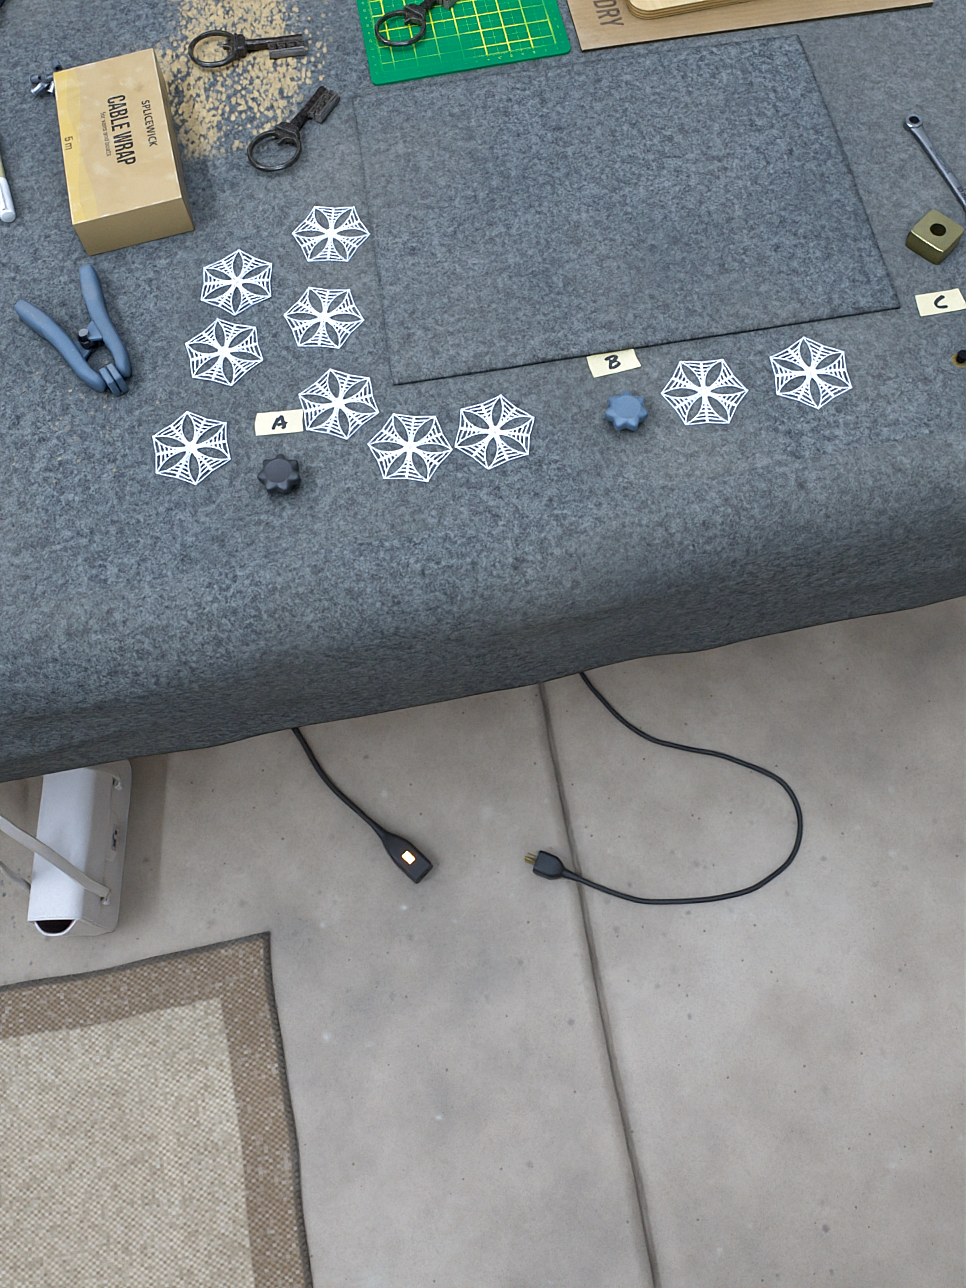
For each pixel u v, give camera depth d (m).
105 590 0.959
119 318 1.071
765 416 1.000
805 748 1.699
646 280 1.057
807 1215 1.454
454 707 1.747
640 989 1.574
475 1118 1.518
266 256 1.093
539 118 1.141
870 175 1.103
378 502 0.982
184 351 1.053
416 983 1.589
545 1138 1.504
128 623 0.947
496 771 1.704
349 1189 1.489
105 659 0.953
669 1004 1.564
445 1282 1.441
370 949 1.609
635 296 1.050
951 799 1.660
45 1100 1.541
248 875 1.658
